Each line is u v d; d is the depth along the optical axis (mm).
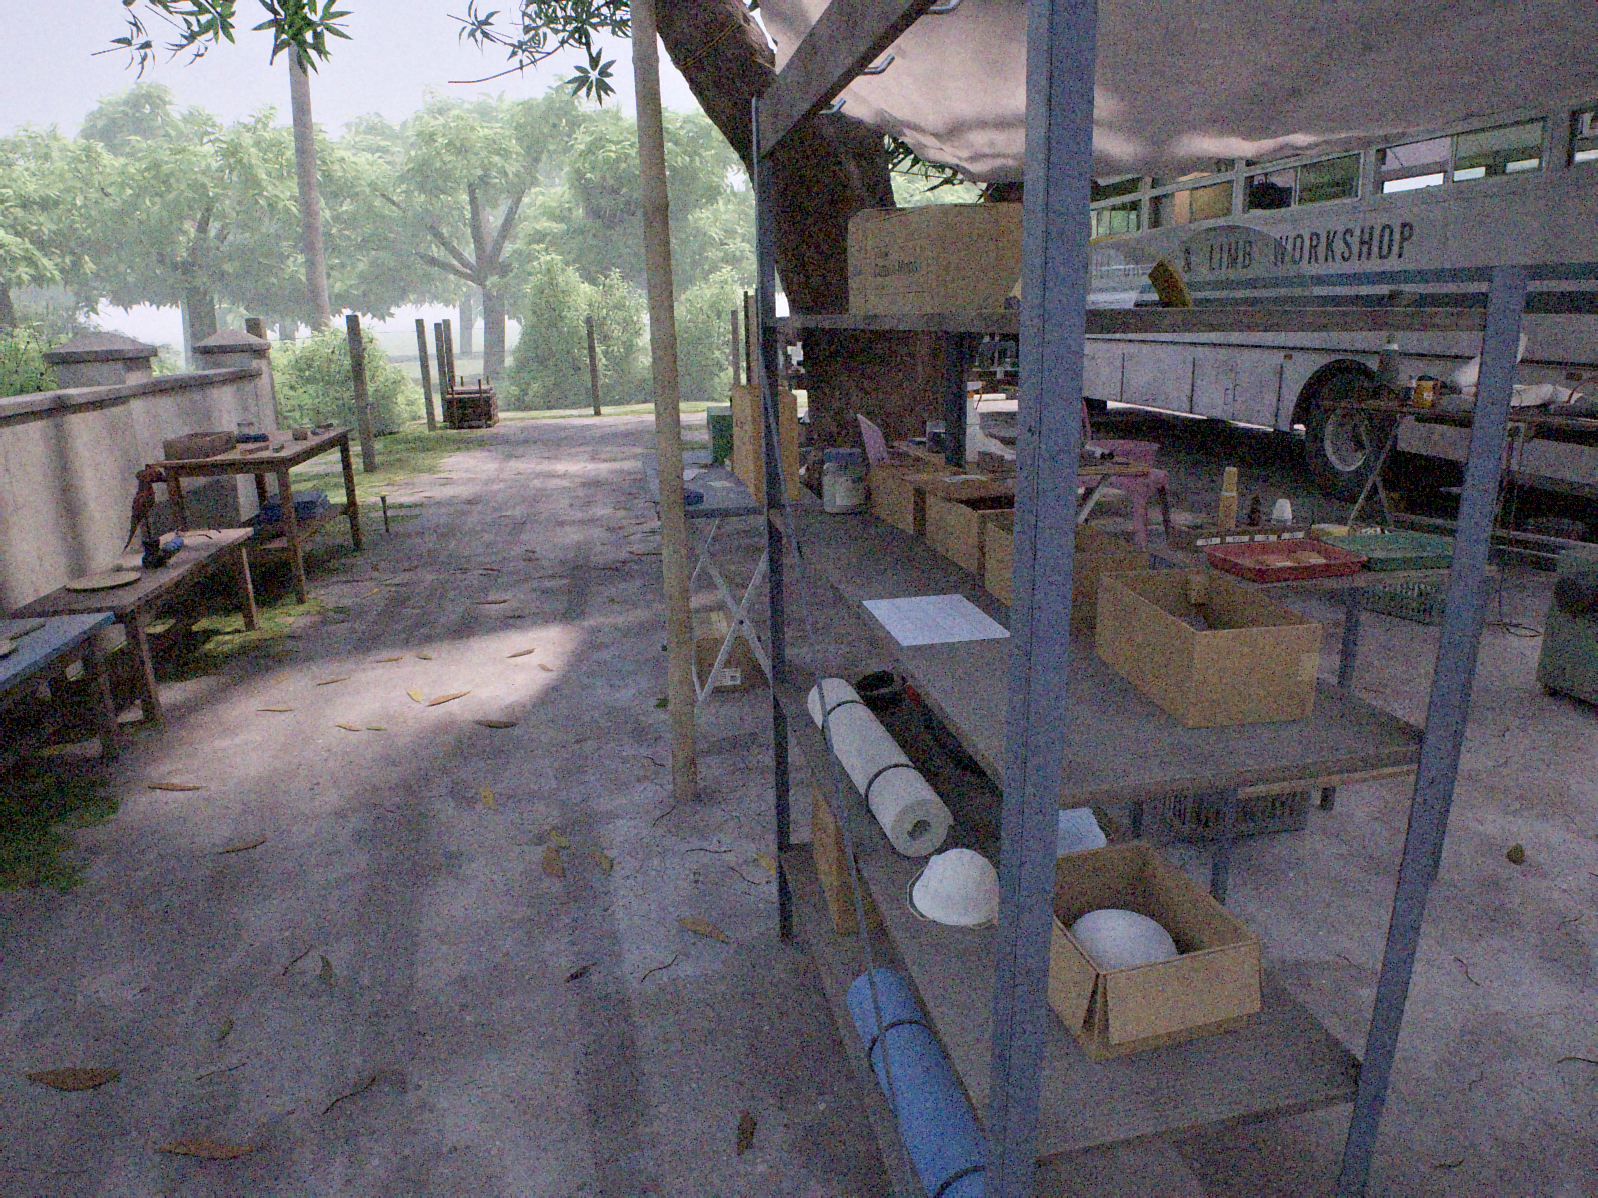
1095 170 4363
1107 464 3228
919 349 5194
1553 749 2868
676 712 2645
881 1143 1284
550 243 18040
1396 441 6107
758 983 1957
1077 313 631
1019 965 758
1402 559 2000
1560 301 4904
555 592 4848
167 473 4468
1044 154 601
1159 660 876
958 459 1897
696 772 2719
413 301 26216
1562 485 5056
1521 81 2627
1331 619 4159
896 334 5162
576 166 17826
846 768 1472
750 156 4427
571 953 2061
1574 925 2032
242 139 16674
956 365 1848
